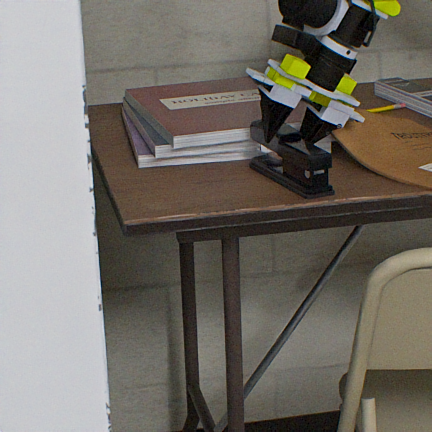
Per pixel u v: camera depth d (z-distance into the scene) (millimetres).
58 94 536
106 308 2293
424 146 1784
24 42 525
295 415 2442
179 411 2396
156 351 2341
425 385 1789
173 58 2144
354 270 2348
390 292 1385
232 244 1720
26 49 526
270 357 2016
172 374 2364
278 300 2345
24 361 578
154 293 2298
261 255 2305
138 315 2308
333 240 2319
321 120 1671
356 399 1534
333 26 1571
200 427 2416
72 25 526
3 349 575
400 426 1681
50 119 539
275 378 2404
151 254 2269
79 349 581
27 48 526
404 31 2193
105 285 2276
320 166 1601
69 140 544
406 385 1792
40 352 578
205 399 2395
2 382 580
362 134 1756
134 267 2273
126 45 2122
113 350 2326
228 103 1888
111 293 2284
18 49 526
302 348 2390
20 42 525
